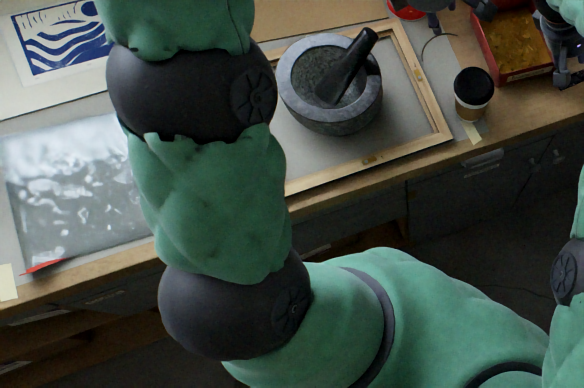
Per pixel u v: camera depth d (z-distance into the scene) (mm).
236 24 369
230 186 392
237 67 372
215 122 370
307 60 846
